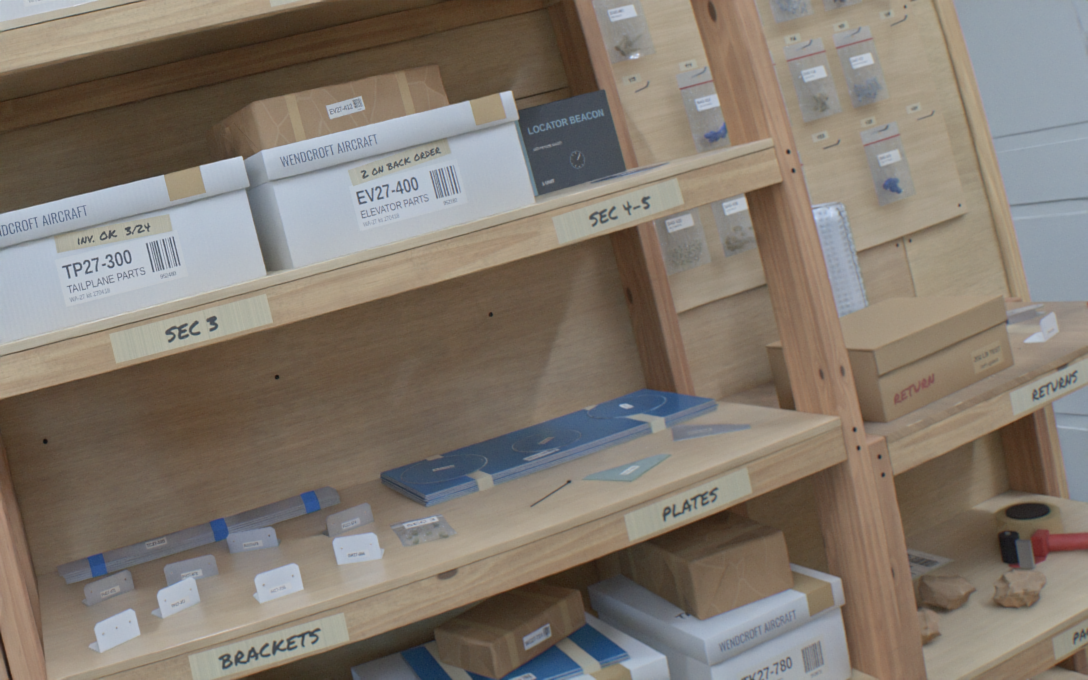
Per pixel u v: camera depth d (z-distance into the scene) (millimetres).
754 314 1748
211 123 1696
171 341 1190
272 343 1665
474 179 1300
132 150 1679
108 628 1195
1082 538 1426
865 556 1245
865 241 1771
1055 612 1308
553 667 1290
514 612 1381
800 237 1278
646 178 1266
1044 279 2486
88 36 1221
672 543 1392
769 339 1746
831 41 1809
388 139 1286
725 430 1355
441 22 1725
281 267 1306
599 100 1583
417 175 1290
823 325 1268
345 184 1277
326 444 1654
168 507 1621
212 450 1637
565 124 1567
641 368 1717
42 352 1176
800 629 1272
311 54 1698
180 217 1257
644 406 1547
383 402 1670
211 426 1641
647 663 1240
